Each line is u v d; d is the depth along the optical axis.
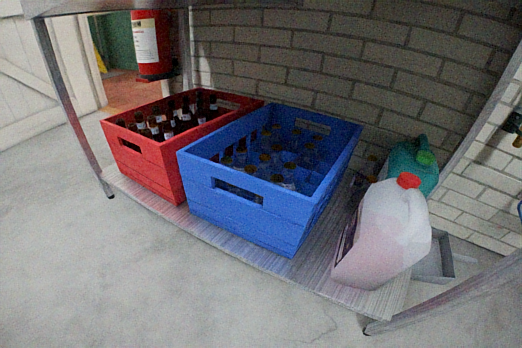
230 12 0.679
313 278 0.511
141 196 0.694
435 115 0.590
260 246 0.579
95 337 0.457
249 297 0.605
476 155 0.584
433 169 0.488
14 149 1.150
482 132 0.535
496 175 0.577
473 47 0.417
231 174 0.440
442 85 0.526
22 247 0.634
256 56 0.761
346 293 0.479
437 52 0.477
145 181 0.681
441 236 0.767
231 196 0.492
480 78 0.455
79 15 1.113
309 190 0.653
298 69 0.727
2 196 0.818
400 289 0.482
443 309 0.293
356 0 0.488
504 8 0.319
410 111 0.626
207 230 0.610
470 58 0.438
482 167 0.593
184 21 0.725
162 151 0.517
